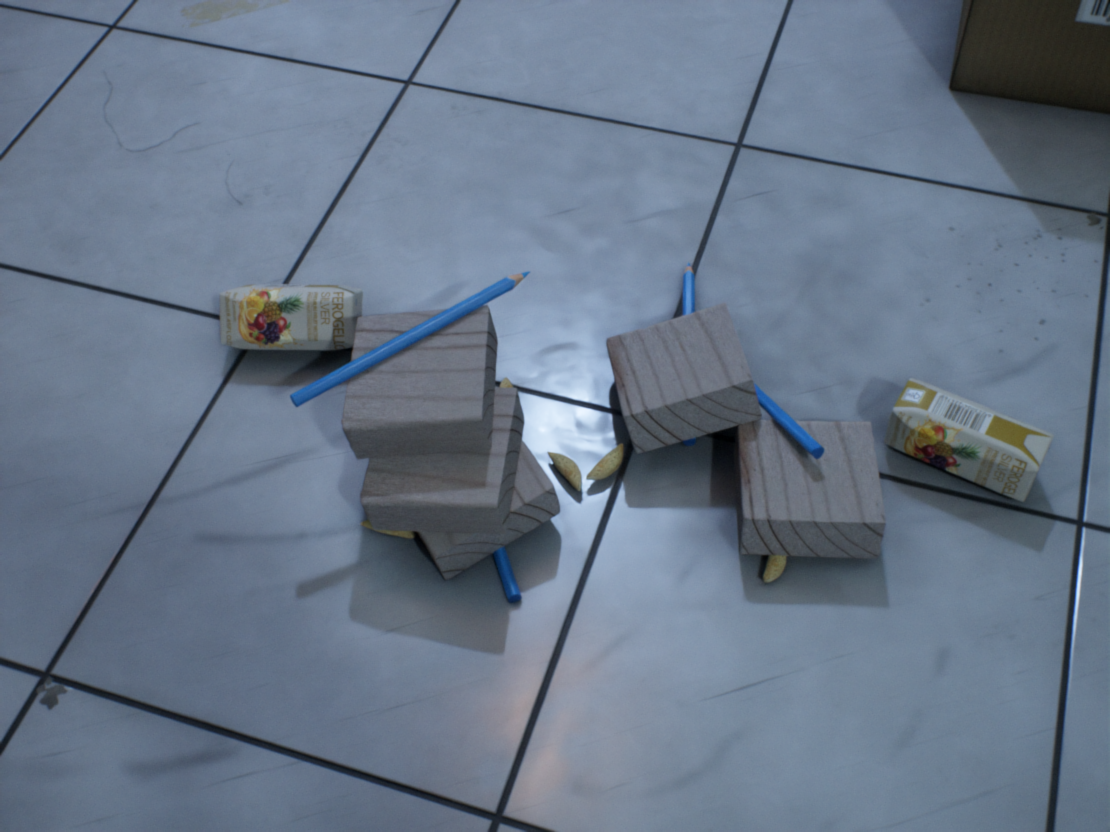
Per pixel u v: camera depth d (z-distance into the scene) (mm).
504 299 1008
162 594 856
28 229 1073
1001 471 853
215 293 1021
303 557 870
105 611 850
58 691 815
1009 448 847
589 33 1210
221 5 1253
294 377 966
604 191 1079
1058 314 981
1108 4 1037
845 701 795
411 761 780
